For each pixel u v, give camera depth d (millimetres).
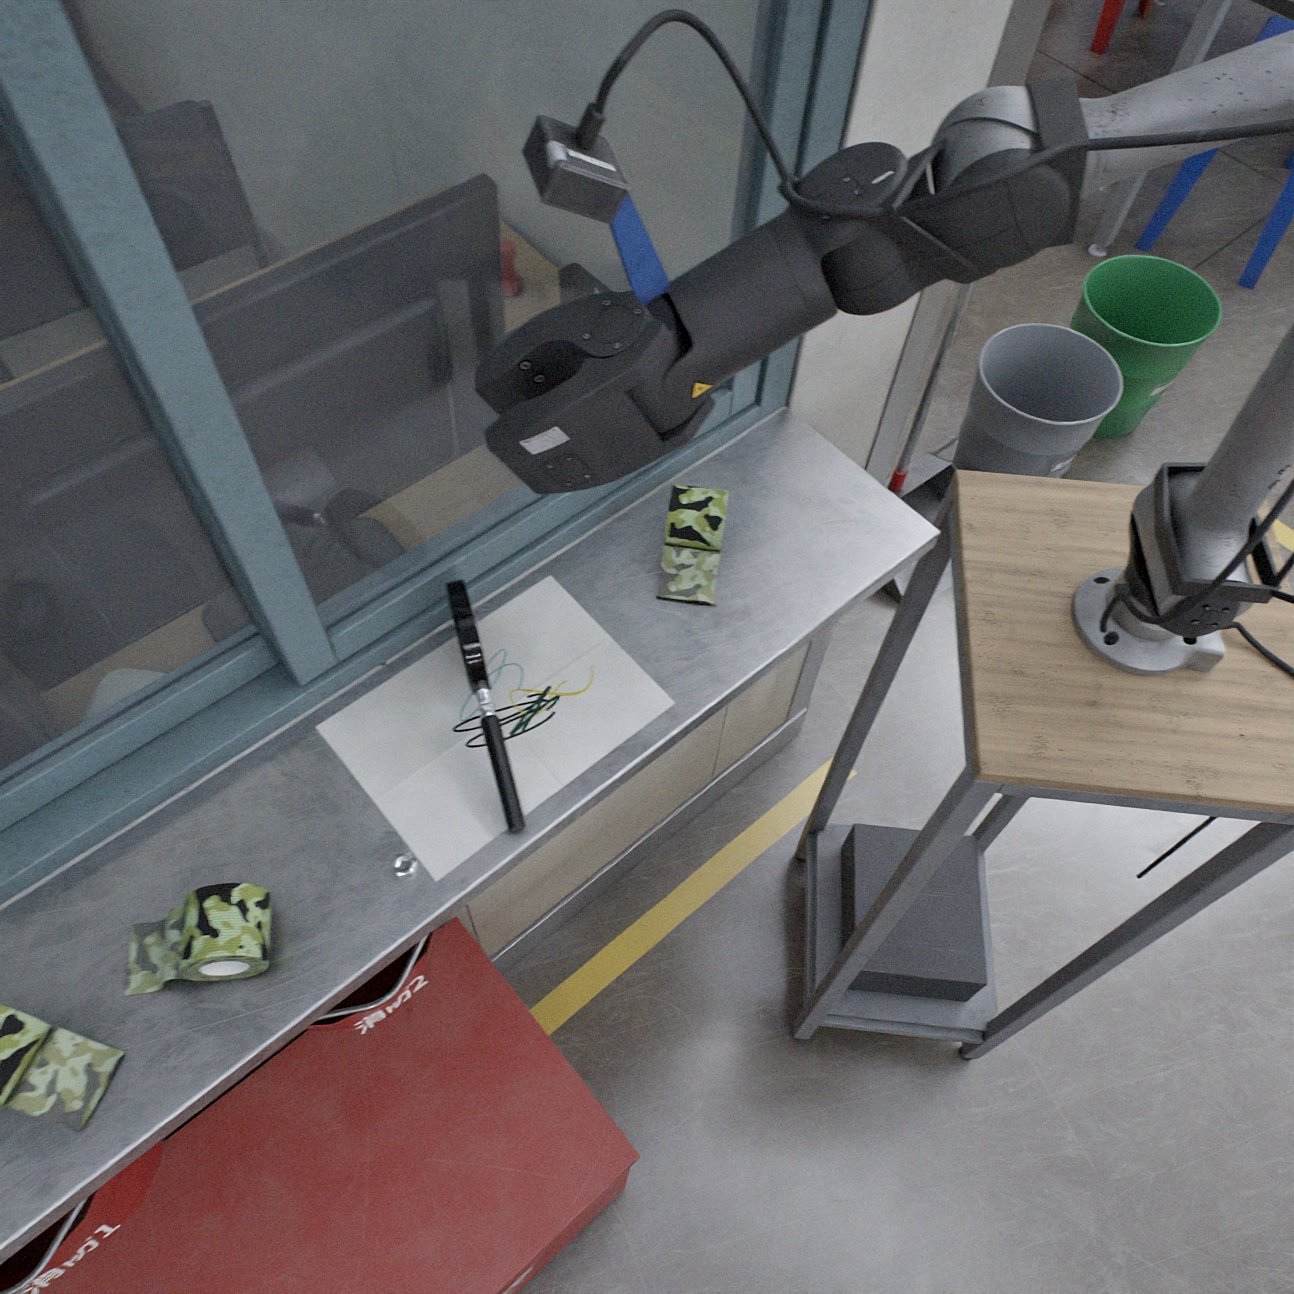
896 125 850
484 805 822
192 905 723
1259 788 844
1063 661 900
